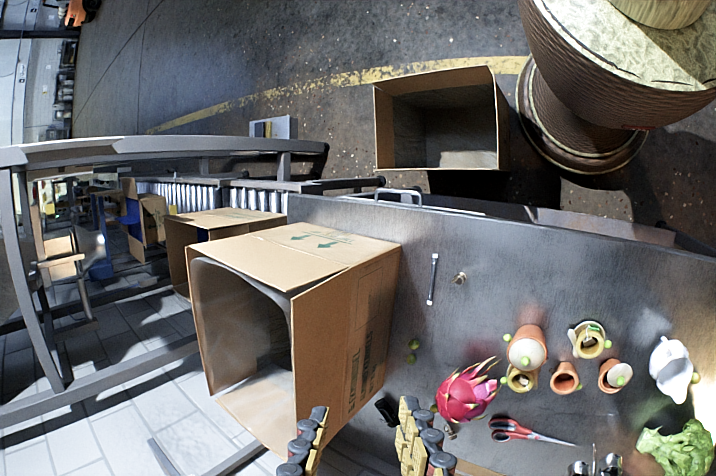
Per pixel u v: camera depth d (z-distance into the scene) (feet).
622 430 1.257
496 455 1.878
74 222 9.056
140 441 2.550
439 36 3.926
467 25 3.632
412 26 4.127
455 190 4.330
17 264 1.947
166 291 6.549
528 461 1.713
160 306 5.802
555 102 2.523
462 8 3.594
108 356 3.919
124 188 5.920
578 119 2.300
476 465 1.992
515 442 1.773
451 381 1.731
